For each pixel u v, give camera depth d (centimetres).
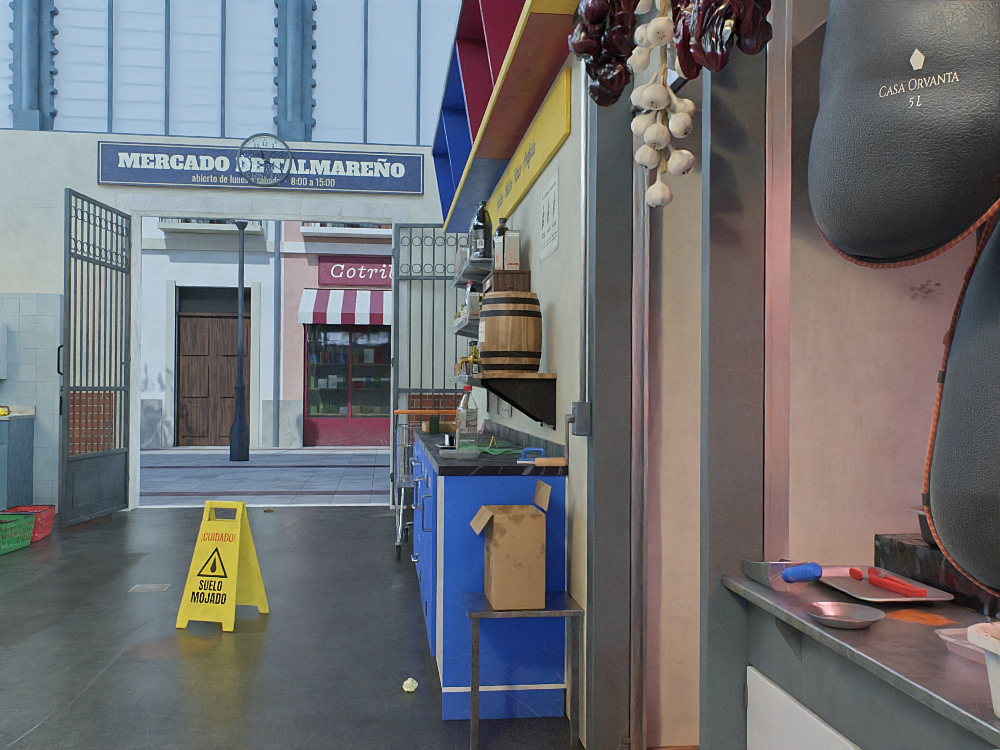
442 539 371.8
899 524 318.6
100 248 804.5
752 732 188.7
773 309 194.1
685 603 309.4
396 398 892.2
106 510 817.5
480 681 332.1
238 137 908.3
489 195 594.6
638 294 301.8
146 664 395.2
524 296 367.1
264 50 912.0
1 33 883.6
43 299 852.1
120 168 864.6
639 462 301.5
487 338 367.9
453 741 311.4
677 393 309.6
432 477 373.1
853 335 317.1
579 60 305.5
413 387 901.8
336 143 903.5
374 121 925.1
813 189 89.5
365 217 896.6
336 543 698.7
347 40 921.1
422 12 933.5
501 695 332.9
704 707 192.8
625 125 297.8
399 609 493.9
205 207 876.7
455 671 331.0
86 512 782.5
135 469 886.8
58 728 322.0
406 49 930.5
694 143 310.9
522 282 426.9
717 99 192.6
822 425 315.6
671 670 308.6
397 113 929.9
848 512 316.4
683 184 310.3
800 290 315.0
